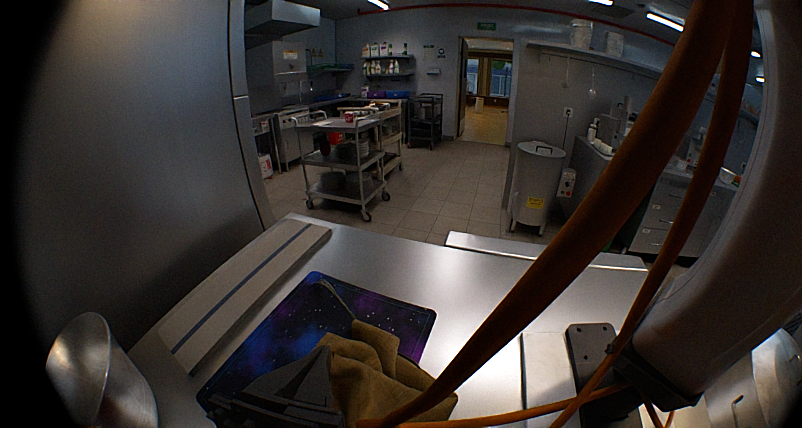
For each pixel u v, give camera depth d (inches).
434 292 13.02
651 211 54.07
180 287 11.34
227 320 9.09
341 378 6.63
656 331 3.18
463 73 191.67
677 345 2.53
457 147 178.38
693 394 2.06
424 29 163.59
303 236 16.41
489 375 8.55
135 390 2.47
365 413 6.29
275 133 120.04
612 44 56.13
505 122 296.25
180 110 10.61
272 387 3.60
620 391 4.80
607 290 12.30
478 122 283.84
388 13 163.87
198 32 9.99
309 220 19.09
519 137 84.84
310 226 17.61
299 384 4.42
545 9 120.96
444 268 14.81
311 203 91.59
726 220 2.16
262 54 101.32
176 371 5.66
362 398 6.36
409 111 162.22
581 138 74.16
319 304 11.57
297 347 9.05
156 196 9.69
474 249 16.87
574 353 8.32
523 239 78.66
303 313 10.89
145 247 8.77
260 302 11.04
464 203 101.02
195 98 11.57
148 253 8.97
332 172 96.80
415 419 5.86
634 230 59.58
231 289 10.99
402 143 185.41
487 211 95.38
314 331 10.02
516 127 83.66
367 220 86.21
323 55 174.88
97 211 5.20
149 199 9.15
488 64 422.38
